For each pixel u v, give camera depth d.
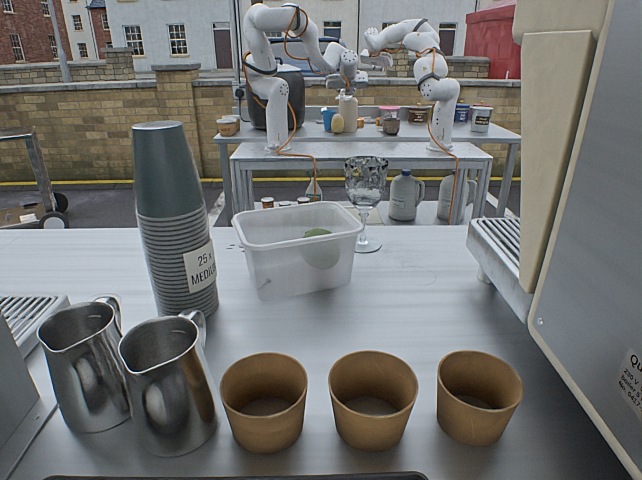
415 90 3.835
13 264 0.705
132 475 0.351
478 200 1.812
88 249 0.759
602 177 0.316
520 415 0.411
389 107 2.382
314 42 1.618
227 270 0.688
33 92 3.767
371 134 2.057
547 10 0.390
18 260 0.719
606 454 0.365
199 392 0.365
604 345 0.314
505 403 0.400
